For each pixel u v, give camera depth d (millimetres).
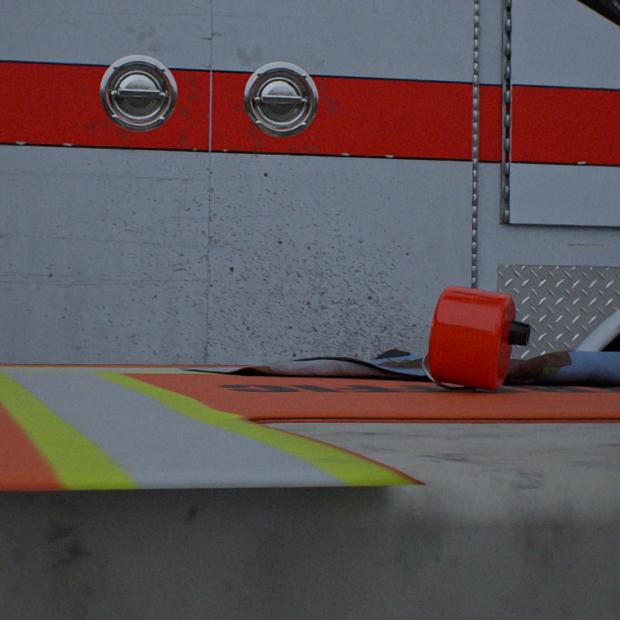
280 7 3151
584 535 348
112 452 364
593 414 519
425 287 3200
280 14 3151
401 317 3188
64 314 3042
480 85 3252
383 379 762
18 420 455
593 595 348
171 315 3087
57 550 324
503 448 413
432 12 3220
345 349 3160
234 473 327
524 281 3260
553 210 3265
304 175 3152
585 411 534
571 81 3281
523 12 3262
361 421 501
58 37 3054
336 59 3173
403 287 3190
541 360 720
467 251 3222
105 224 3064
